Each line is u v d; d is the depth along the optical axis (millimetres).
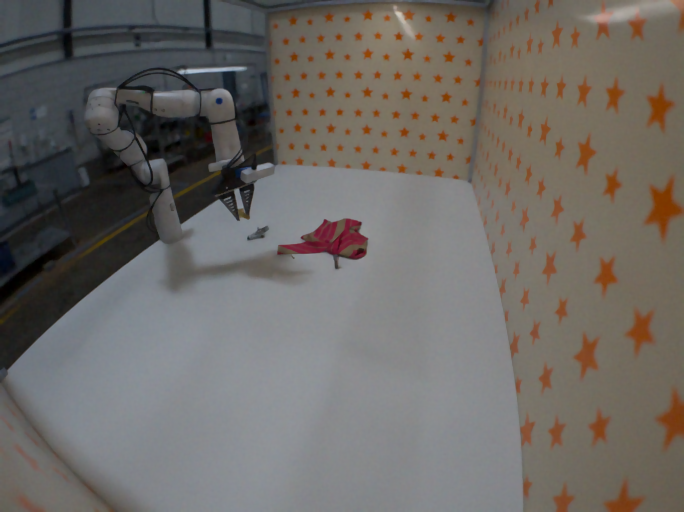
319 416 531
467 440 474
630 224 274
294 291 858
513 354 625
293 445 478
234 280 900
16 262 2030
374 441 486
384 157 1791
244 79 9590
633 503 137
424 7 1283
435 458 450
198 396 553
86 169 4835
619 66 268
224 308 791
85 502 218
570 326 395
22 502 74
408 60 1460
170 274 922
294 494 400
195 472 414
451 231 1164
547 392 418
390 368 629
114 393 527
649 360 203
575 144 431
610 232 319
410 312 780
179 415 509
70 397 490
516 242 744
